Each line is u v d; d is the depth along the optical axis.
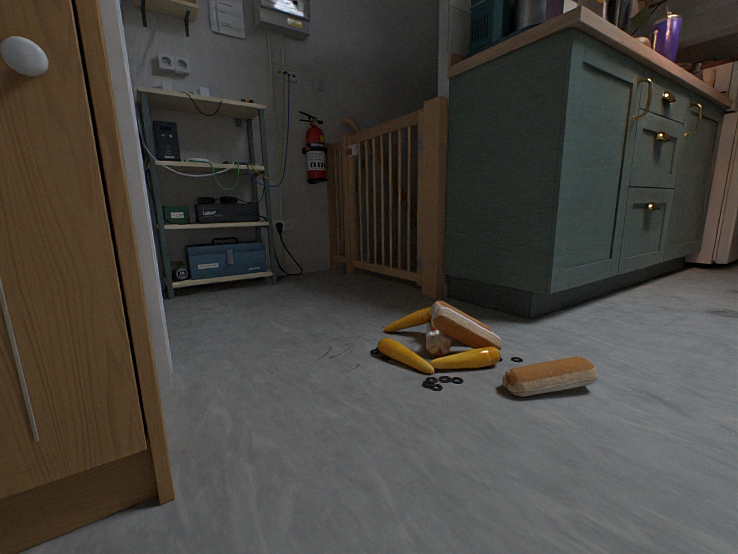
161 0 1.450
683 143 1.539
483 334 0.857
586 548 0.384
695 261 1.993
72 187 0.355
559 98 0.989
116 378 0.402
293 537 0.405
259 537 0.406
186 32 1.610
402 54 2.293
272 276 1.788
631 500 0.445
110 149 0.367
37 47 0.306
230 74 1.742
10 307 0.343
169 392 0.739
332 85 2.054
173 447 0.565
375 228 1.791
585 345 0.940
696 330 1.033
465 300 1.383
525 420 0.617
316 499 0.457
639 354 0.877
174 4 1.480
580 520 0.419
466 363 0.801
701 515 0.422
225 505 0.451
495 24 1.163
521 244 1.145
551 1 1.007
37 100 0.331
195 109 1.618
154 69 1.567
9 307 0.342
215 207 1.636
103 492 0.430
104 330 0.389
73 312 0.371
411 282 2.658
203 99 1.486
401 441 0.568
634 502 0.442
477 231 1.286
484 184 1.235
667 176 1.493
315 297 1.523
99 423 0.400
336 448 0.554
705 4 1.933
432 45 2.420
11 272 0.339
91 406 0.393
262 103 1.849
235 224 1.645
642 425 0.596
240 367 0.851
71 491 0.411
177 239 1.724
